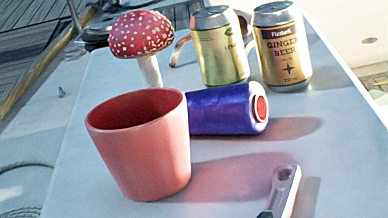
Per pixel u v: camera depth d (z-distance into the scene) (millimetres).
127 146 709
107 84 1142
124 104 794
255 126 824
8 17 6762
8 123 1822
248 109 812
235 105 817
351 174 711
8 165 1540
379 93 2351
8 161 1587
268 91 965
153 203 747
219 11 969
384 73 2695
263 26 908
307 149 783
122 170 731
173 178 744
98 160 878
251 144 826
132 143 707
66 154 917
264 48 923
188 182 770
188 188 761
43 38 5614
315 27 1188
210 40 959
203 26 954
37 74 2146
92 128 720
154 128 705
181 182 755
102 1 2712
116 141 708
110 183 812
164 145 719
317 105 887
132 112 798
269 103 926
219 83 984
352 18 2742
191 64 1142
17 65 5041
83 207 772
